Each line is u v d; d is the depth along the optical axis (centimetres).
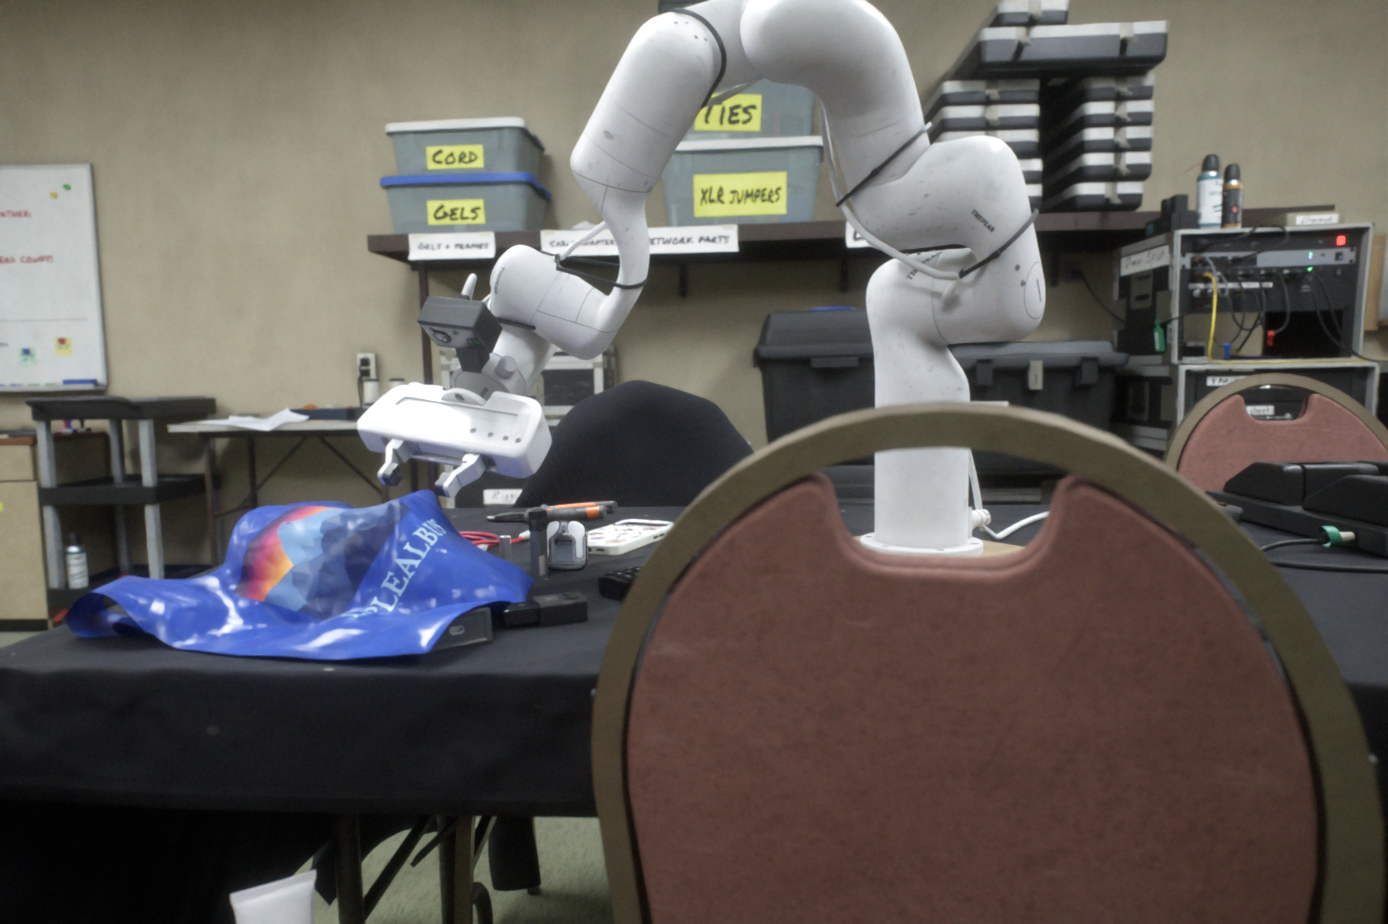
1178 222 268.9
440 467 365.3
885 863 52.3
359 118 353.9
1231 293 267.2
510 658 65.8
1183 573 42.7
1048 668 45.9
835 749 50.7
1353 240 263.3
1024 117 289.5
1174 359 268.5
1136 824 47.5
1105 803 47.5
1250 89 327.4
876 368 94.6
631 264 88.9
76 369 372.1
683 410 152.0
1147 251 283.9
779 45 76.5
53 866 75.3
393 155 354.3
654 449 151.4
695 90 81.5
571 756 62.1
